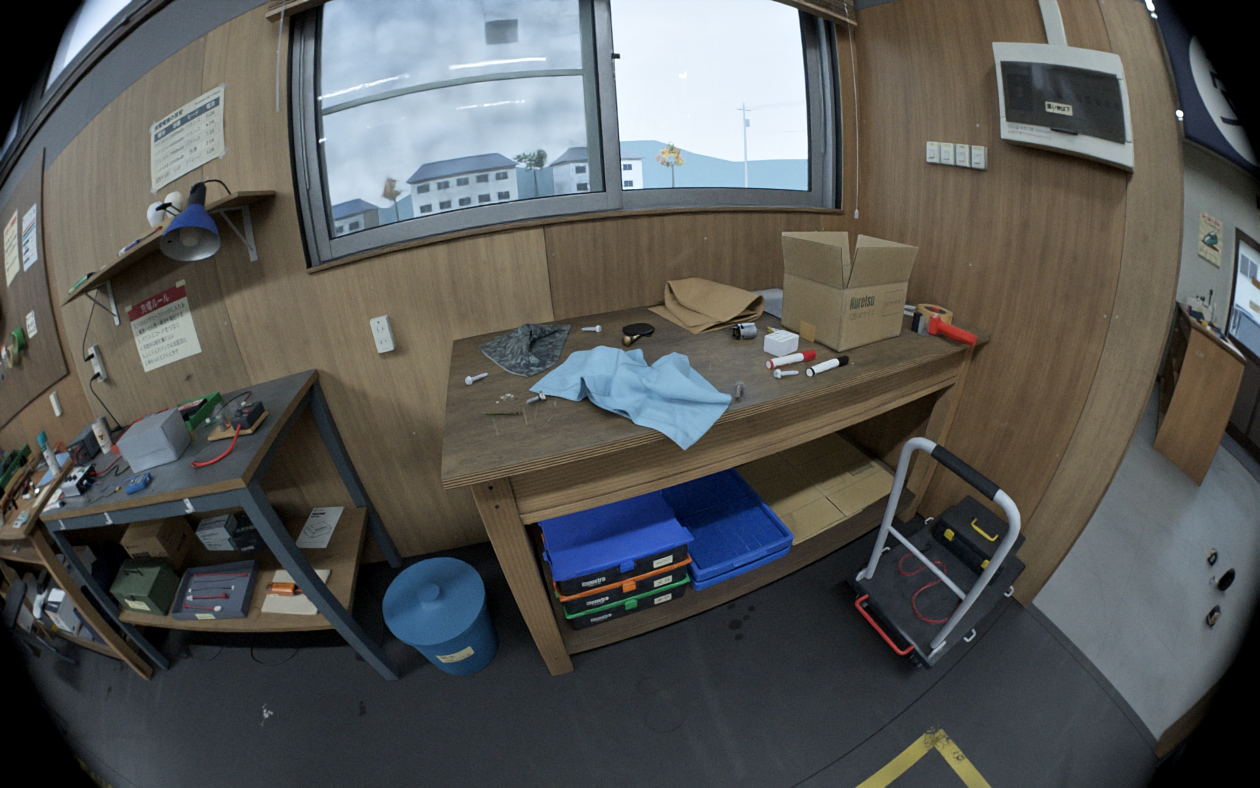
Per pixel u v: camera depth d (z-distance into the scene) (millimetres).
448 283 968
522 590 718
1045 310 712
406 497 1172
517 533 654
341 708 718
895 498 744
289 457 977
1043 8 299
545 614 772
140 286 578
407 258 904
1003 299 841
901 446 1337
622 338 905
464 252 950
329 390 957
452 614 830
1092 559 793
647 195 1119
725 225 1151
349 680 807
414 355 1011
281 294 807
